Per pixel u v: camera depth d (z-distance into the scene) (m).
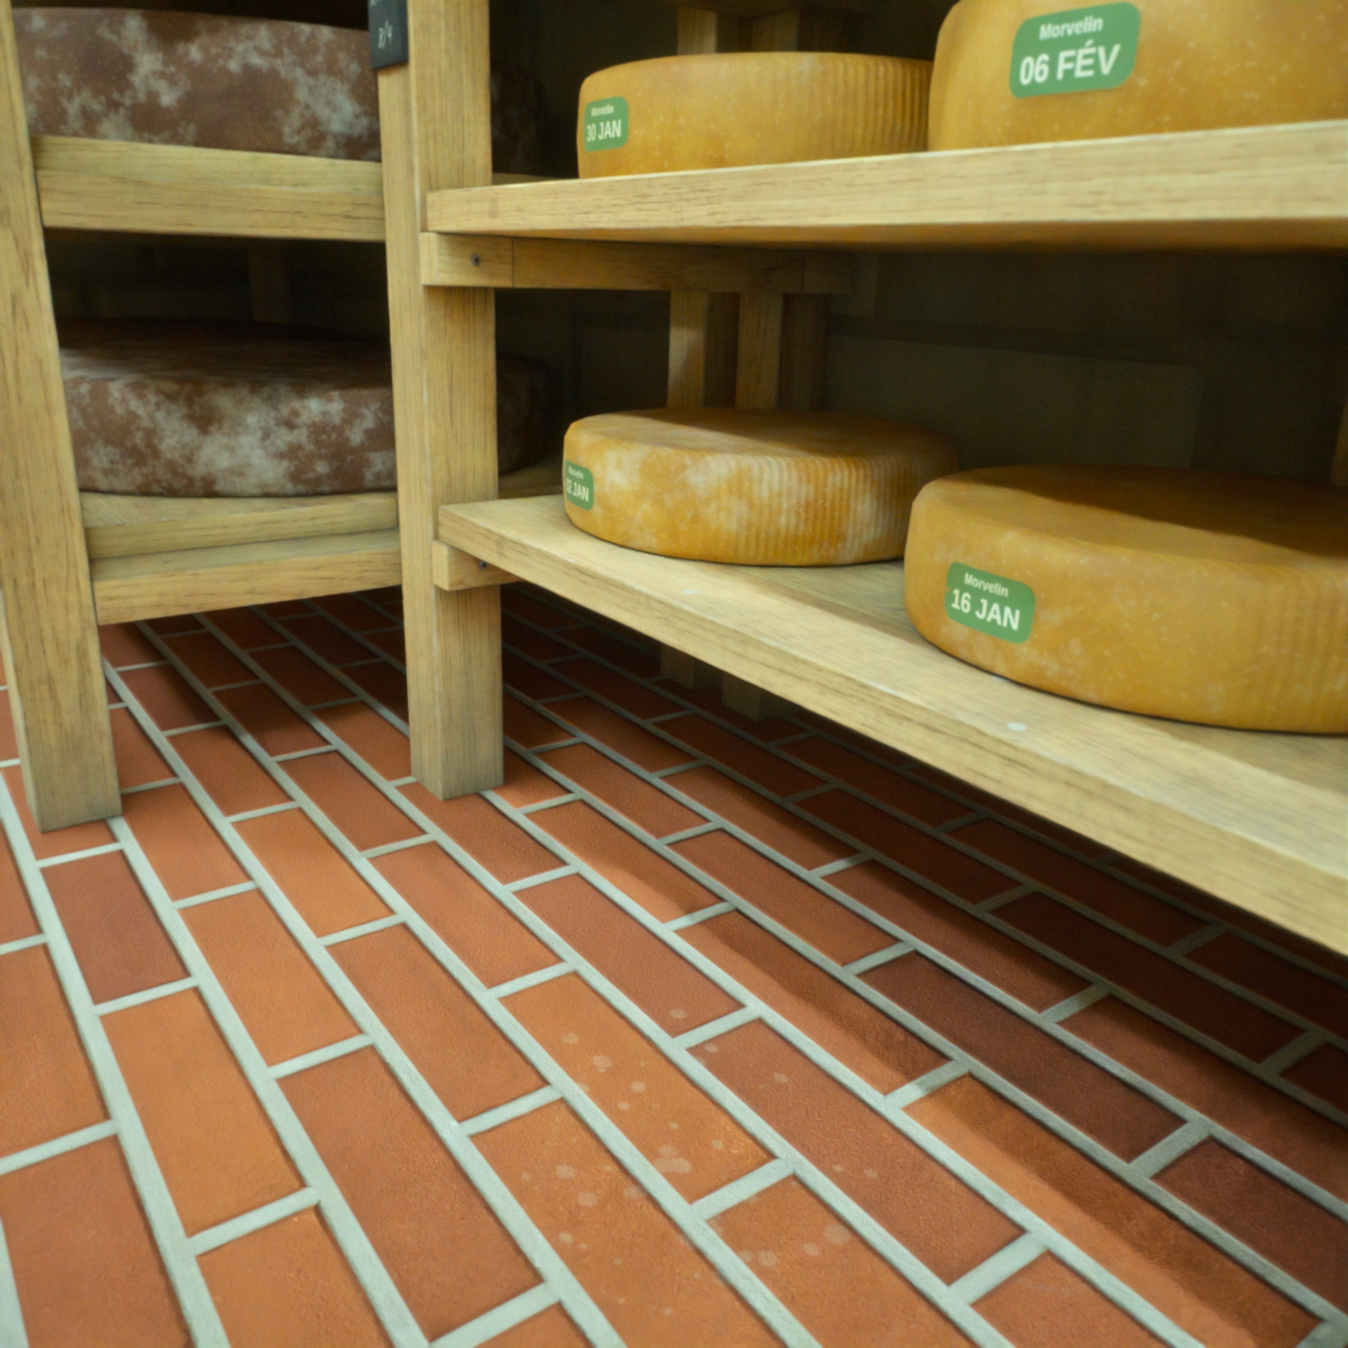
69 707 0.869
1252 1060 0.670
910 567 0.590
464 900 0.811
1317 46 0.389
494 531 0.803
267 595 0.934
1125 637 0.479
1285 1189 0.574
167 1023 0.671
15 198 0.761
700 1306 0.499
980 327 0.928
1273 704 0.468
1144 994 0.729
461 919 0.787
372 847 0.880
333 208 0.880
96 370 1.052
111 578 0.863
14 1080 0.621
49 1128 0.588
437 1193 0.555
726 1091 0.630
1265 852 0.384
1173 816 0.410
